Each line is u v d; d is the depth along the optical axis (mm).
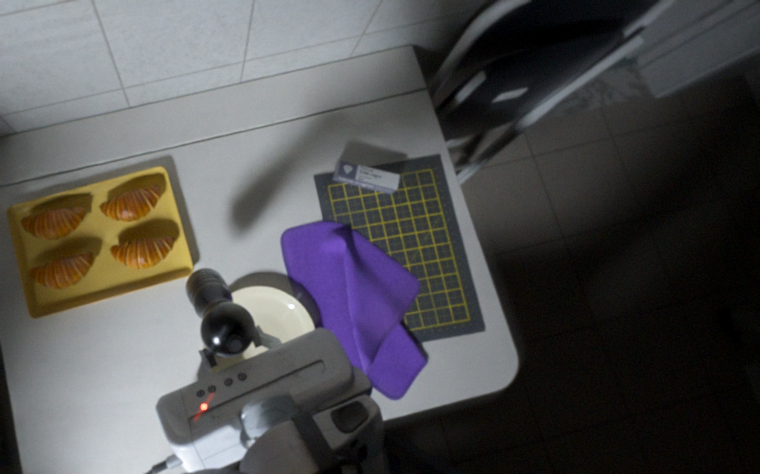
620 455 1363
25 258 702
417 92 753
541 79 853
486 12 667
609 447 1367
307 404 399
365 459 371
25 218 688
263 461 340
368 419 351
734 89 1555
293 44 681
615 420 1379
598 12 771
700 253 1463
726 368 1405
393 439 1189
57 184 725
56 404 672
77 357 683
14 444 1362
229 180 728
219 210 720
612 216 1481
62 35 539
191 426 408
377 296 688
